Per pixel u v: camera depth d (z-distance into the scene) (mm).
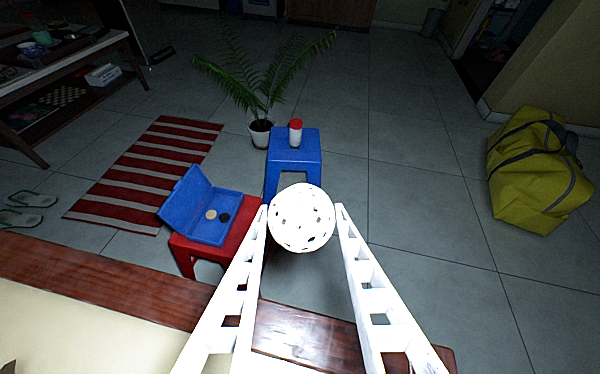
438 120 1830
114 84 1678
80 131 1541
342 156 1501
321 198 133
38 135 1284
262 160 1442
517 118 1403
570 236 1186
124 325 328
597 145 1711
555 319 928
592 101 1600
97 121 1619
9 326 321
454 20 2755
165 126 1611
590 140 1749
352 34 3084
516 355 843
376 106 1923
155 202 1197
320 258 1048
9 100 1109
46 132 1303
